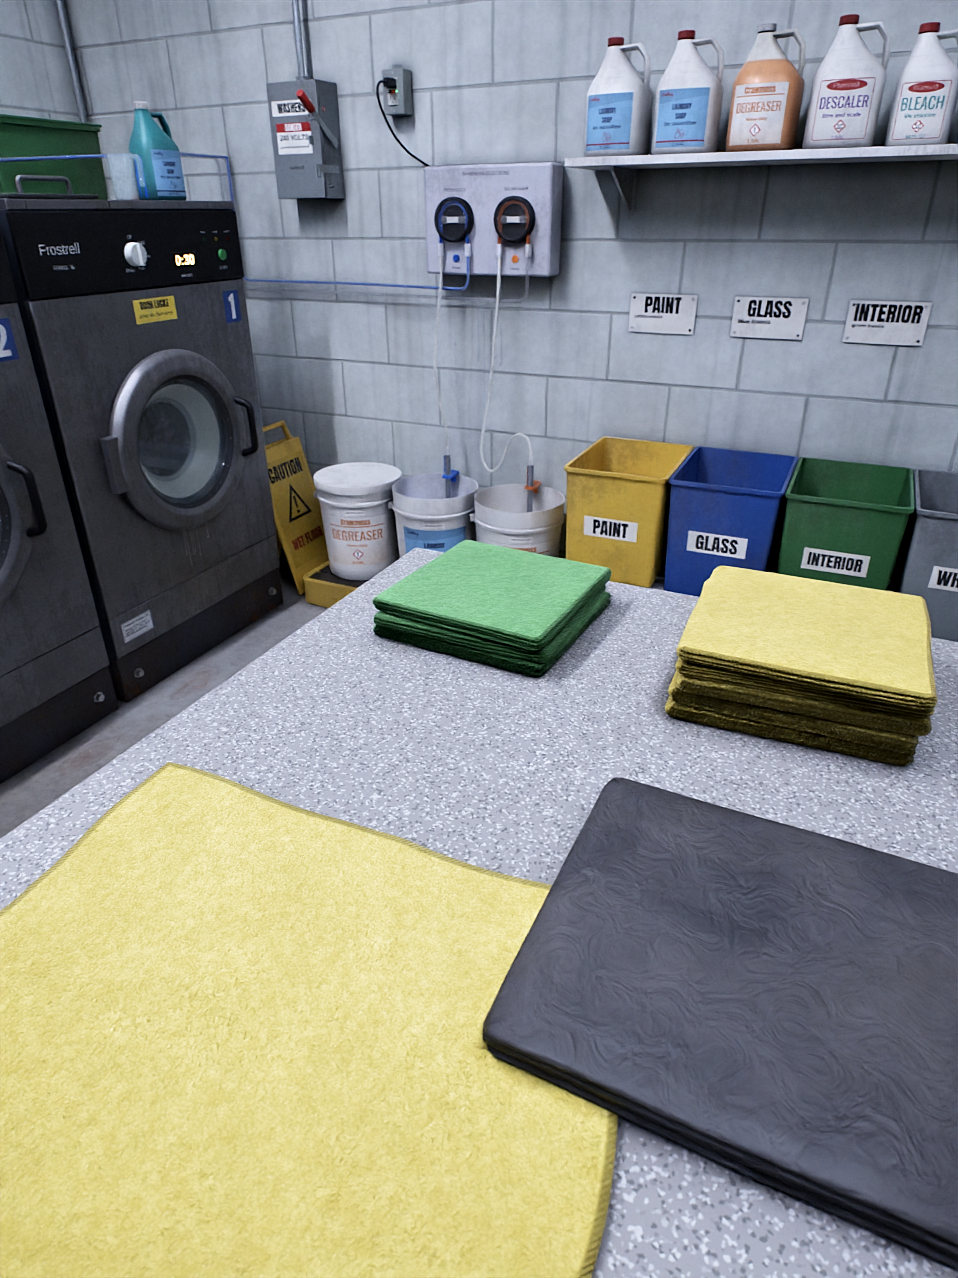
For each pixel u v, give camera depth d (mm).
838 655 643
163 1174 366
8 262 1787
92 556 2157
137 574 2307
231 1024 434
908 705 600
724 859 513
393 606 811
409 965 467
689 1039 402
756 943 455
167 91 2779
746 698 655
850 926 467
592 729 684
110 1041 426
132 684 2385
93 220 1955
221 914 502
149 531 2316
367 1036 427
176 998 449
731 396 2411
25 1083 405
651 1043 400
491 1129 383
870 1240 344
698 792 609
